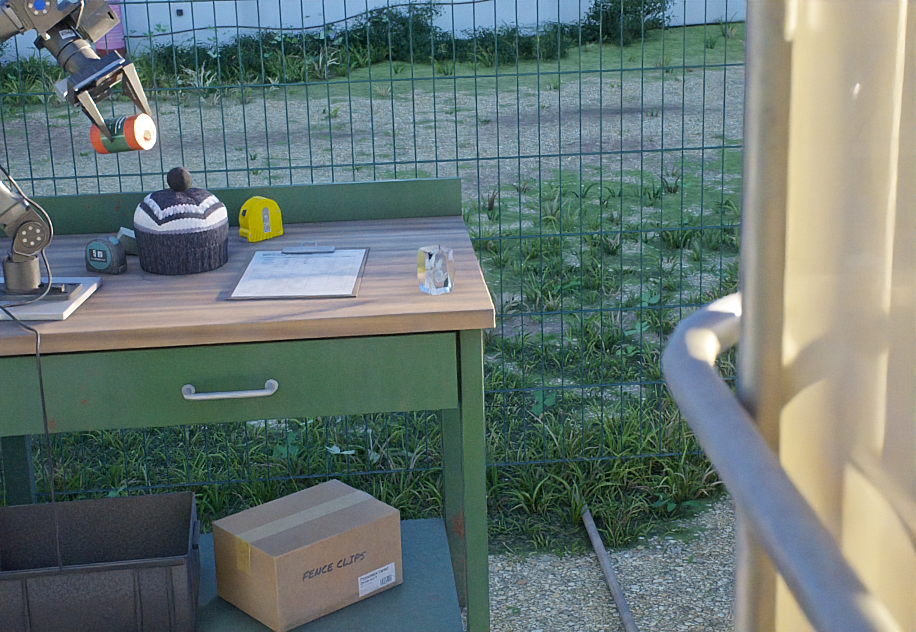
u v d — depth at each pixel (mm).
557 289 5712
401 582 3303
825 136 509
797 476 562
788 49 525
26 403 2775
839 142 495
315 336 2771
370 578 3245
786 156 536
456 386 2836
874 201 466
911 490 450
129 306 2857
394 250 3155
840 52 490
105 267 3048
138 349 2768
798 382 554
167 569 3071
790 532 456
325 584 3172
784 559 450
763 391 558
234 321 2759
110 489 4124
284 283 2948
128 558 3378
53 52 2790
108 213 3331
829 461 524
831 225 508
